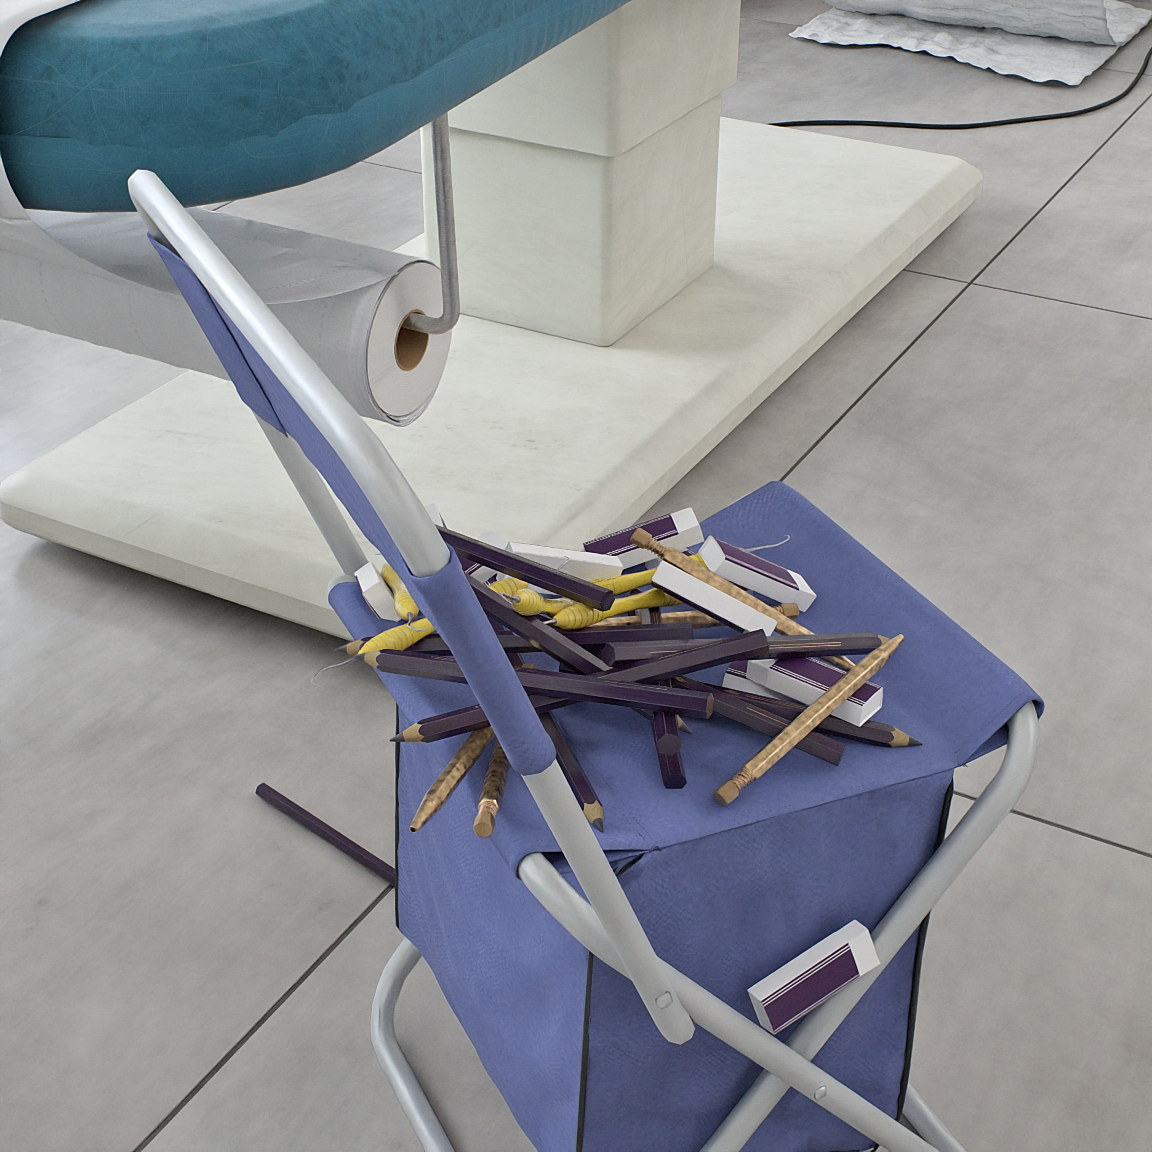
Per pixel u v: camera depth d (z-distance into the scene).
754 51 2.987
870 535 1.672
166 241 0.884
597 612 0.888
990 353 2.005
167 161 0.946
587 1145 0.897
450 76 1.051
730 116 2.703
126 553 1.568
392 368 1.313
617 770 0.859
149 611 1.563
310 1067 1.126
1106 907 1.250
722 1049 0.896
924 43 2.991
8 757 1.390
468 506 1.572
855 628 0.964
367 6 0.988
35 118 0.937
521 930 0.902
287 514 1.560
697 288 1.975
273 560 1.507
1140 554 1.644
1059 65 2.892
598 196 1.765
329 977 1.192
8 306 1.448
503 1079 0.972
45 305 1.419
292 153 0.970
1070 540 1.665
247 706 1.446
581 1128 0.886
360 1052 1.137
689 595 0.903
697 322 1.899
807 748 0.863
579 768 0.843
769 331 1.882
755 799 0.847
